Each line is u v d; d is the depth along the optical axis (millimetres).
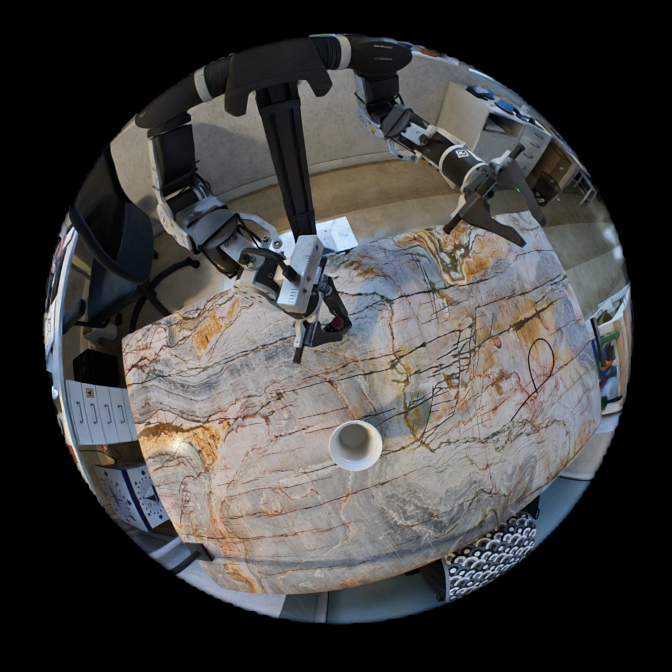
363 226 1437
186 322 511
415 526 403
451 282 530
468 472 429
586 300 1332
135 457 1094
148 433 448
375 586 714
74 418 523
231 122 954
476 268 539
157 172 250
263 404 470
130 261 776
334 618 452
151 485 939
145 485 890
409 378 481
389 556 384
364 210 1467
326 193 1505
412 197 1500
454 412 462
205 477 429
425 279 531
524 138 970
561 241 1458
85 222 430
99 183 466
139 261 831
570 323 505
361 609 525
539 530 534
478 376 479
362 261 541
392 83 270
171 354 494
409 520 407
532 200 202
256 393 475
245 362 490
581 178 1430
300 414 466
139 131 652
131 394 469
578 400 452
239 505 416
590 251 1460
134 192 1039
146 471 958
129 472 817
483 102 790
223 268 336
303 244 280
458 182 271
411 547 388
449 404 467
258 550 387
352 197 1495
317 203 1484
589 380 463
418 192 1513
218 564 364
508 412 457
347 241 877
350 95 997
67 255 625
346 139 1338
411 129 293
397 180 1539
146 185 1053
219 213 288
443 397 470
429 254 546
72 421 498
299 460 444
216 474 432
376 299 520
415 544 390
